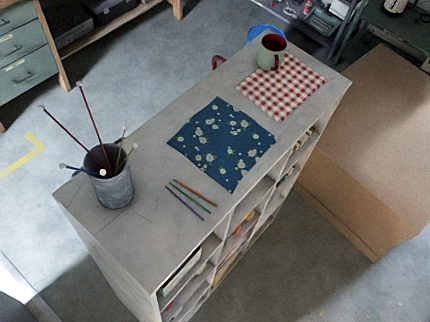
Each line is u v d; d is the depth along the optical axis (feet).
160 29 11.142
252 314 7.189
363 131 7.569
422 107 8.066
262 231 7.810
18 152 8.555
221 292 7.344
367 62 8.615
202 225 3.351
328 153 7.179
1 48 7.472
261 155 3.801
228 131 3.923
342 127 7.563
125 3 10.011
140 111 9.484
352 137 7.457
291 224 8.233
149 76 10.133
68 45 9.417
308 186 8.293
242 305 7.256
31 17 7.557
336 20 10.938
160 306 3.945
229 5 12.024
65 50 9.318
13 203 7.916
